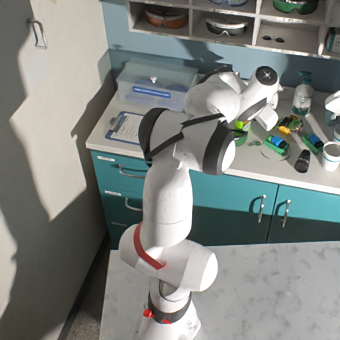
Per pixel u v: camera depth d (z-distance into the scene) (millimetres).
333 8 1466
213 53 1766
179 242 1011
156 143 876
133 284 1325
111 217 1908
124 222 1912
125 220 1899
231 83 1229
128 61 1893
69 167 1677
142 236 957
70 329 1929
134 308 1269
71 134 1648
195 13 1525
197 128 863
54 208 1606
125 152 1566
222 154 842
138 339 1153
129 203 1802
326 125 1687
